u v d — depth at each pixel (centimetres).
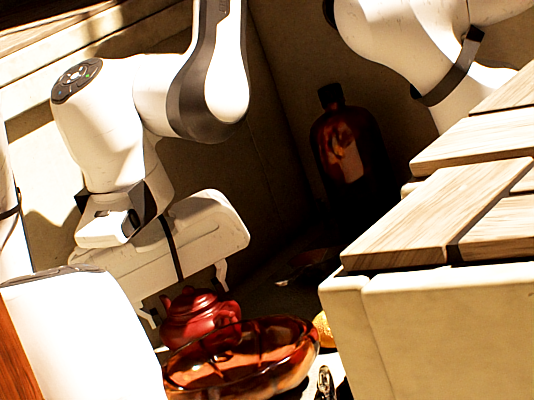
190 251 155.7
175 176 175.0
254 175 188.2
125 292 155.2
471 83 143.4
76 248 153.2
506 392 41.0
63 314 81.1
